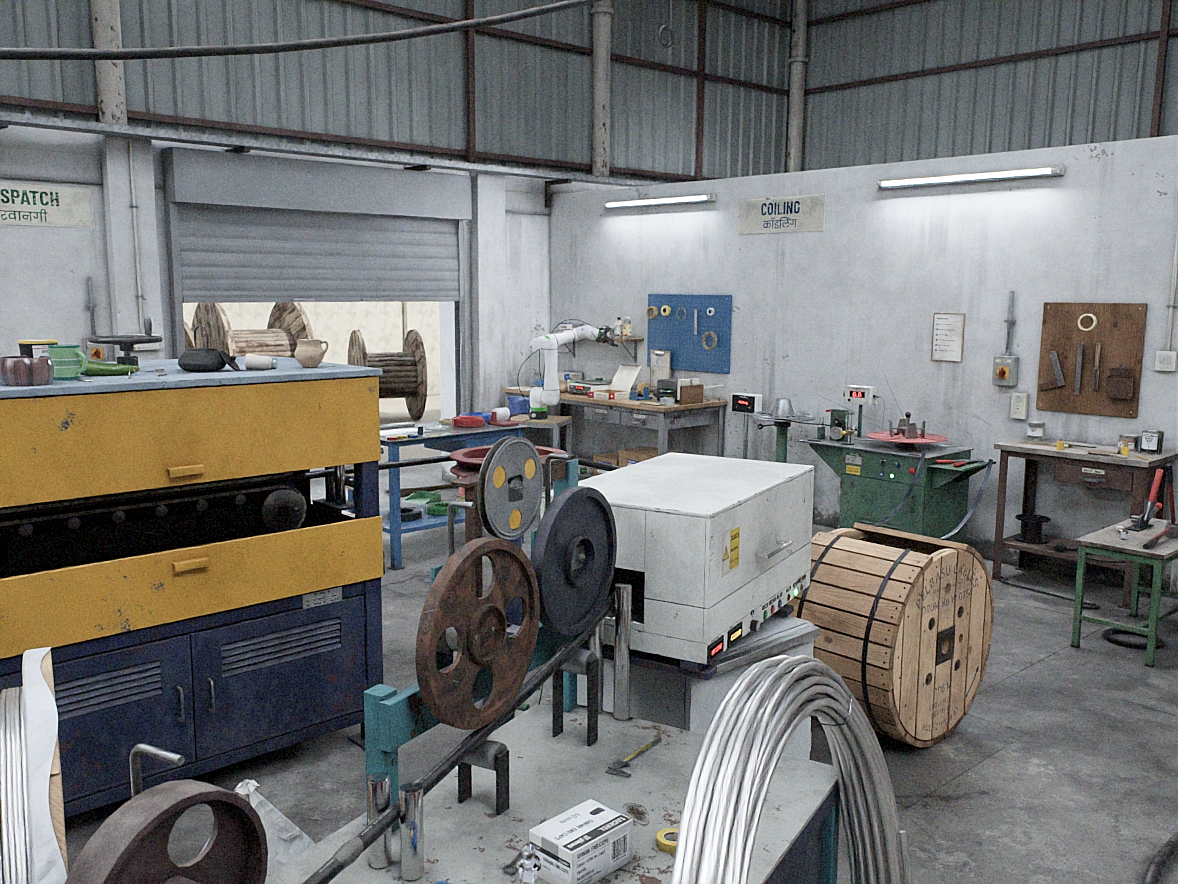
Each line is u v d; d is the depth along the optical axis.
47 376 3.157
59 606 3.197
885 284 7.189
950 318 6.857
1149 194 5.922
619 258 9.065
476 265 9.073
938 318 6.919
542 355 9.820
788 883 2.218
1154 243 5.927
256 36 7.868
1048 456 6.071
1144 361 6.024
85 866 1.430
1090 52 9.872
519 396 9.135
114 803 3.590
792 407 7.419
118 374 3.483
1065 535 6.451
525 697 2.330
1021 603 5.904
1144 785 3.772
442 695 2.075
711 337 8.358
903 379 7.158
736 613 2.776
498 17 2.924
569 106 10.021
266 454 3.595
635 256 8.921
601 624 2.689
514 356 9.592
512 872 1.985
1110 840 3.397
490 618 2.201
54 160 6.818
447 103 9.105
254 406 3.546
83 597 3.241
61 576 3.191
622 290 9.076
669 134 10.977
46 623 3.178
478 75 9.292
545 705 2.777
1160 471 5.402
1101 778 3.820
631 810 2.228
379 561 3.957
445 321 9.189
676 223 8.541
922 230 6.950
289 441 3.648
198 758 3.574
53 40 6.955
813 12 11.988
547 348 8.198
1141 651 5.149
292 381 3.634
